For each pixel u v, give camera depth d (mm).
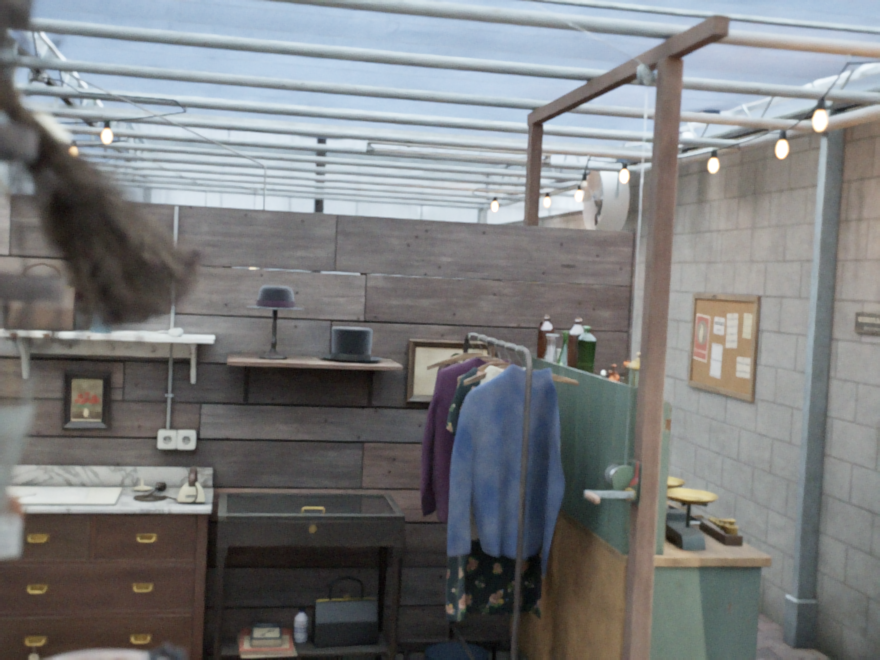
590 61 5409
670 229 3628
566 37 4887
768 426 6179
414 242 5123
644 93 6180
